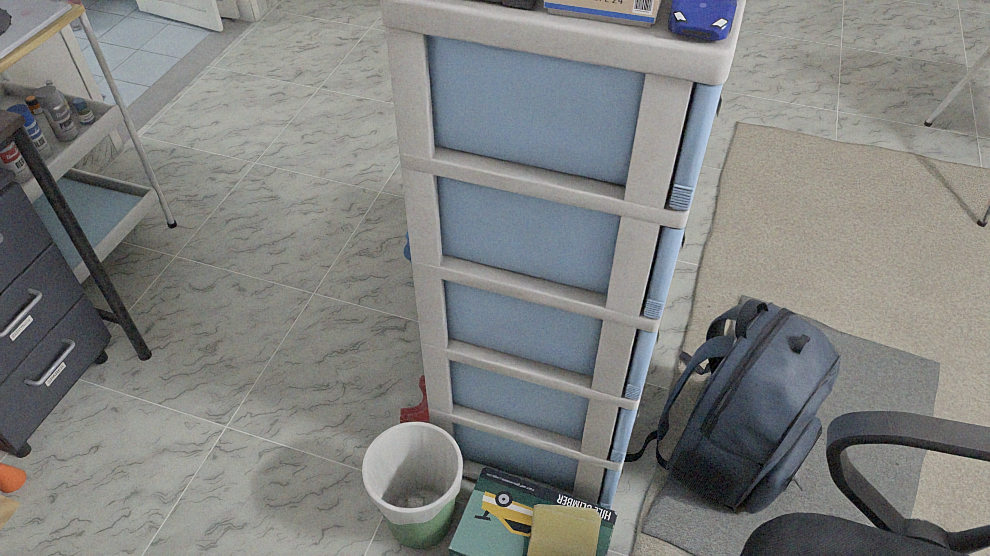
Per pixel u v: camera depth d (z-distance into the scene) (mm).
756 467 1481
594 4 813
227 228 2261
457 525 1638
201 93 2731
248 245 2213
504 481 1565
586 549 1442
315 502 1675
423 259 1194
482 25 855
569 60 875
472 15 851
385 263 2161
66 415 1830
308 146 2522
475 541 1481
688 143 884
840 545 1059
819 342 1422
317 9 3129
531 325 1257
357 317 2028
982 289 2072
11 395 1627
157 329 2006
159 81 2785
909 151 2482
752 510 1590
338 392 1869
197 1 2930
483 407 1498
